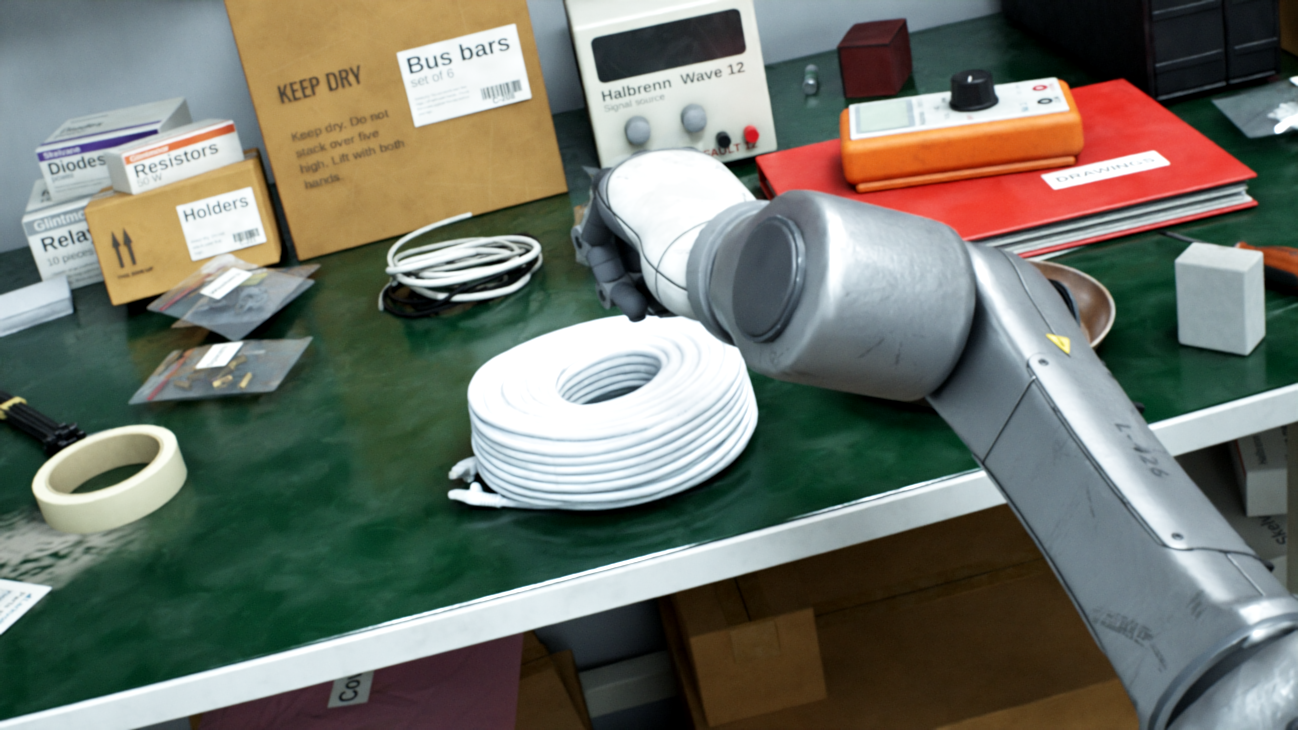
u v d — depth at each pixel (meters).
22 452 1.173
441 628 0.896
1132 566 0.553
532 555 0.928
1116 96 1.335
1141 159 1.207
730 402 0.960
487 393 0.986
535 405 0.969
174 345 1.299
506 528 0.959
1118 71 1.412
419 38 1.354
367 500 1.018
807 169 1.310
